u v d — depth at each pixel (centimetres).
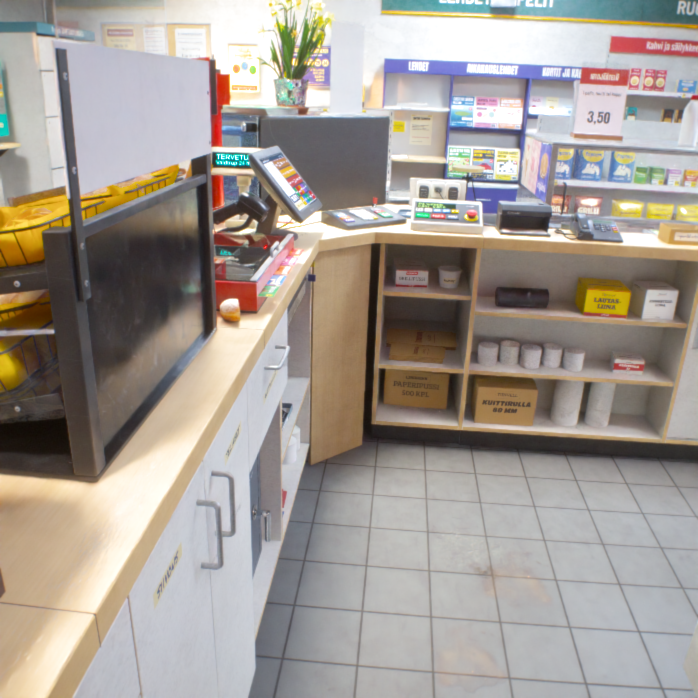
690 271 251.1
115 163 84.3
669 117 581.1
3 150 552.3
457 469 264.7
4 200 583.1
